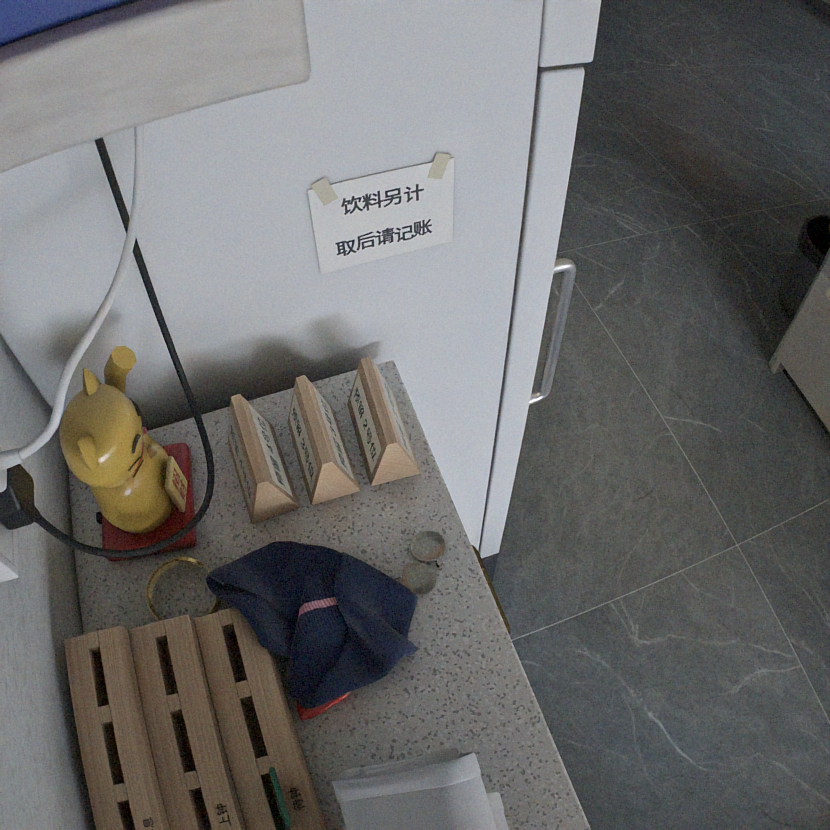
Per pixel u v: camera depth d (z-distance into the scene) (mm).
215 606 509
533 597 1386
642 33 2923
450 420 838
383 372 651
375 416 559
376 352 690
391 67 445
